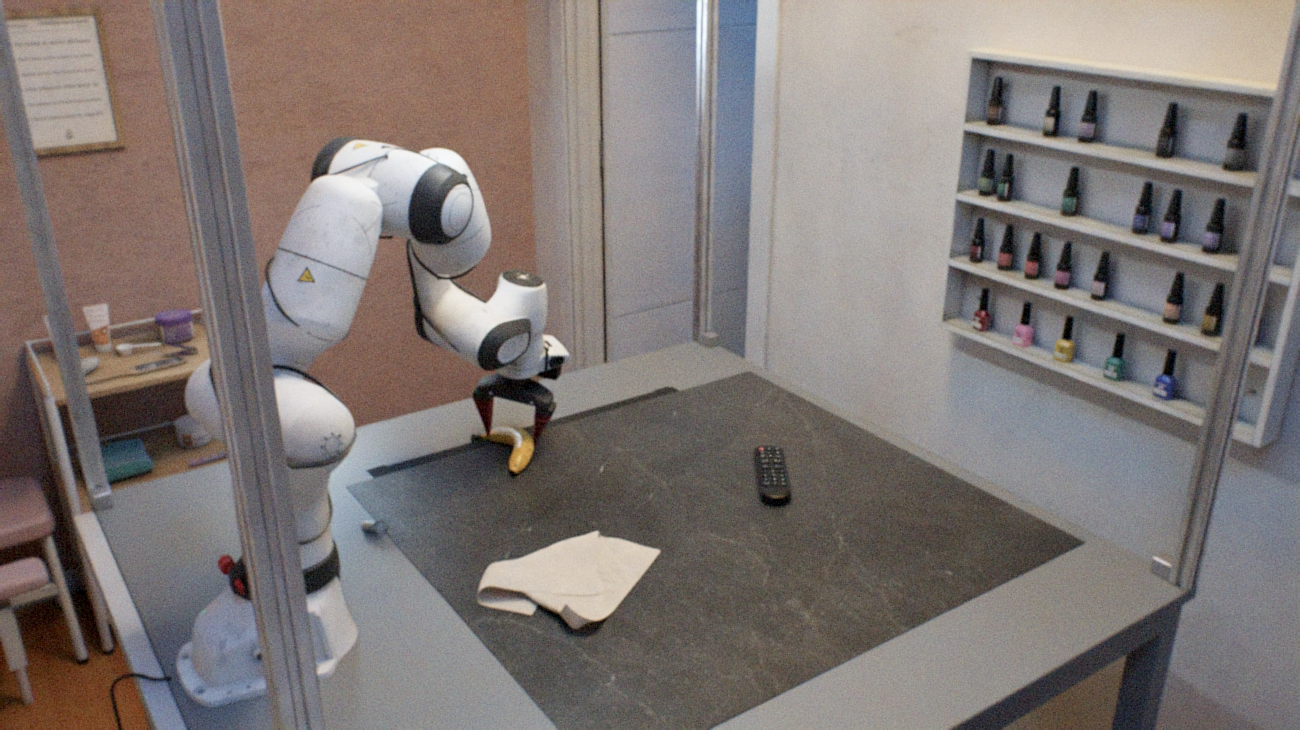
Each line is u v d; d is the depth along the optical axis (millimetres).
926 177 2090
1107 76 1730
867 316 2308
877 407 2344
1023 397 2016
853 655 1425
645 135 3252
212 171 624
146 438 2974
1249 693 1772
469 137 3235
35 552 2903
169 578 1589
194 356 2717
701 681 1377
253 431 688
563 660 1415
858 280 2306
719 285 3613
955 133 2009
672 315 3538
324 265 1281
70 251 2717
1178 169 1614
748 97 3428
